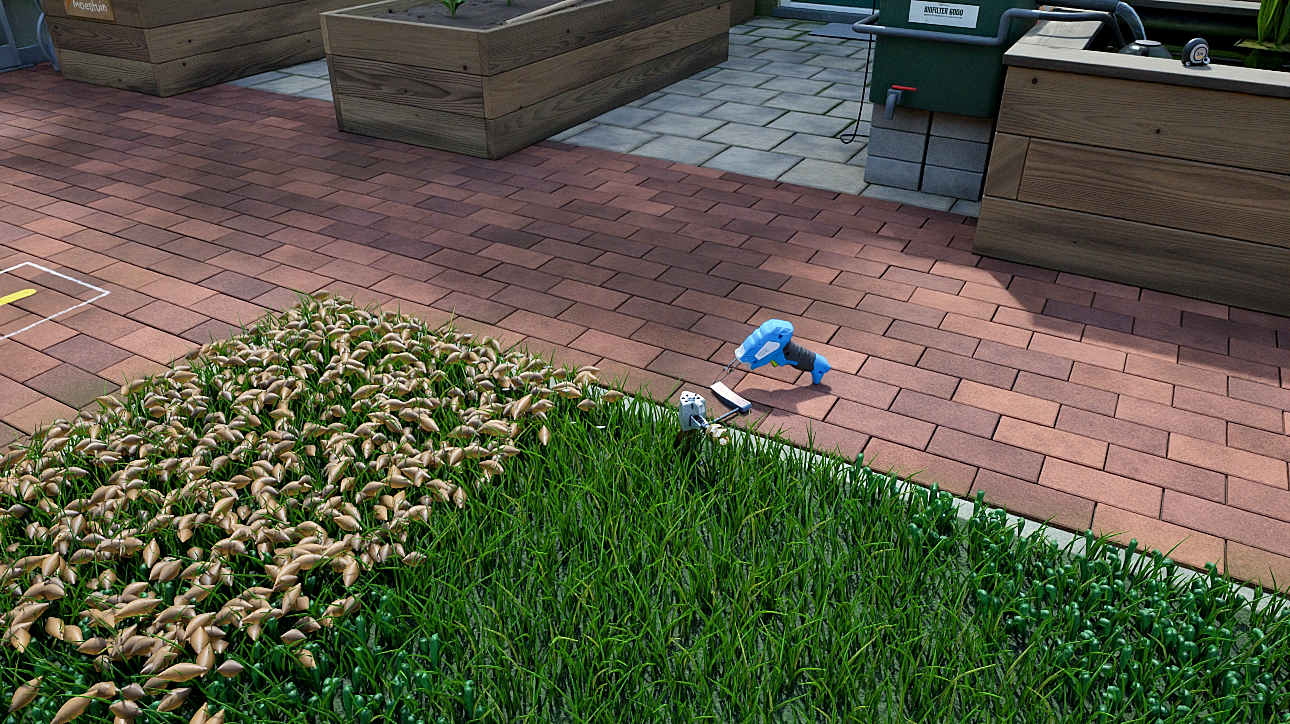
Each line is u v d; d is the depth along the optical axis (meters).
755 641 1.336
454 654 1.312
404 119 3.424
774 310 2.272
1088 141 2.297
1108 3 2.797
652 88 4.161
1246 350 2.109
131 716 1.133
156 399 1.761
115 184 3.072
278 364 1.922
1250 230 2.205
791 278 2.435
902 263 2.526
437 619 1.261
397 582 1.341
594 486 1.608
